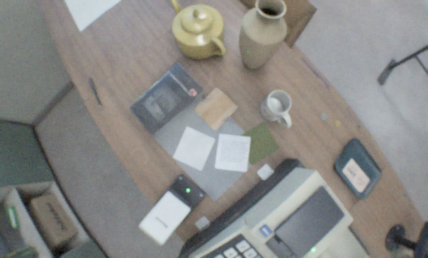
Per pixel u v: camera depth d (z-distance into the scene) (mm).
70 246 1304
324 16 1695
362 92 1558
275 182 491
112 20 709
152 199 594
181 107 609
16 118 1335
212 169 604
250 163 602
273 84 642
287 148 607
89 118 1600
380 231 540
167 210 405
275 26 413
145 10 709
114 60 677
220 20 578
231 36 675
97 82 666
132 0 722
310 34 1663
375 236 538
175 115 606
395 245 519
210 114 621
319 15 1697
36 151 1398
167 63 666
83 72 676
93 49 690
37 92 1356
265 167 597
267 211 388
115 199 1481
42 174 1309
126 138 629
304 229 349
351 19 1687
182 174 594
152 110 611
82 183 1508
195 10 514
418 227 527
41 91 1385
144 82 658
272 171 572
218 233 475
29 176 1163
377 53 1618
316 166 593
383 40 1641
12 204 965
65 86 1577
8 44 878
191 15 543
